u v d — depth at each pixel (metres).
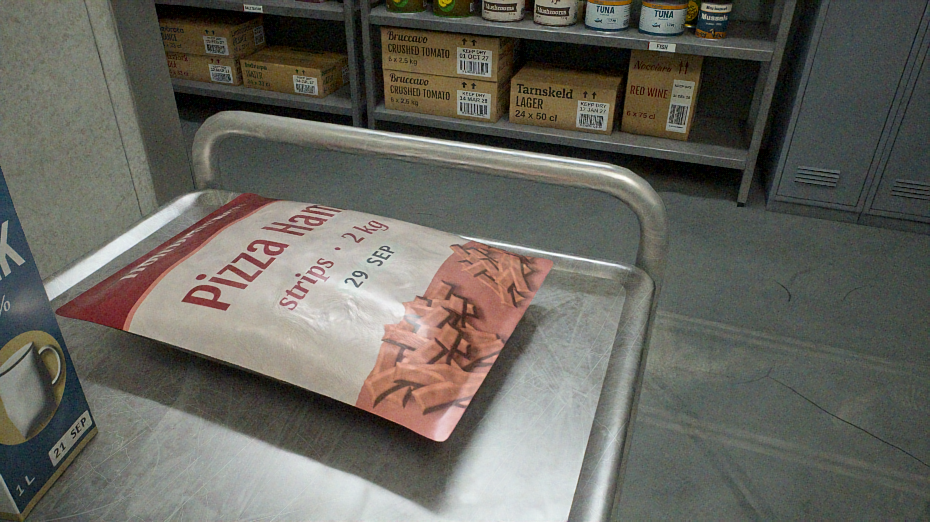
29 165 0.599
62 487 0.388
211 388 0.458
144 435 0.422
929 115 2.147
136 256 0.600
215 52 2.993
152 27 0.701
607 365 0.483
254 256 0.487
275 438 0.421
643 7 2.347
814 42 2.152
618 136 2.591
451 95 2.696
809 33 2.227
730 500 1.388
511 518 0.374
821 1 2.107
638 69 2.495
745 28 2.470
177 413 0.438
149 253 0.545
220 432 0.425
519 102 2.645
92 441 0.417
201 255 0.498
